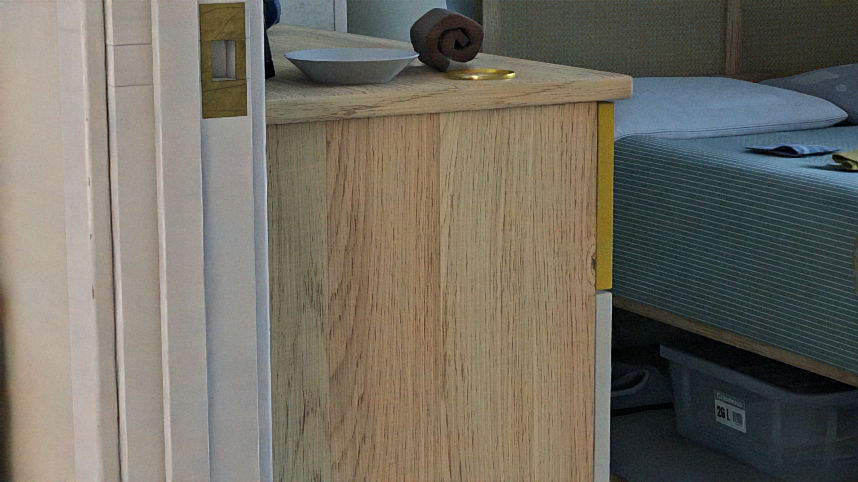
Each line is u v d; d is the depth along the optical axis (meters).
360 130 1.612
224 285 1.369
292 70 1.779
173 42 1.308
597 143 1.734
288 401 1.619
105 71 1.315
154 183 1.331
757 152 3.807
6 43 1.515
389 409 1.669
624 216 3.811
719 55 4.628
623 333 4.658
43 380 1.512
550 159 1.709
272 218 1.585
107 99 1.319
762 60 4.692
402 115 1.629
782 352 3.457
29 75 1.470
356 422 1.655
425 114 1.640
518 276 1.712
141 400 1.352
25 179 1.504
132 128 1.317
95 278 1.334
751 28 4.662
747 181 3.510
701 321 3.610
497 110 1.674
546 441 1.756
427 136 1.644
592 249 1.747
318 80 1.669
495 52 4.299
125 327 1.337
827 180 3.385
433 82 1.669
